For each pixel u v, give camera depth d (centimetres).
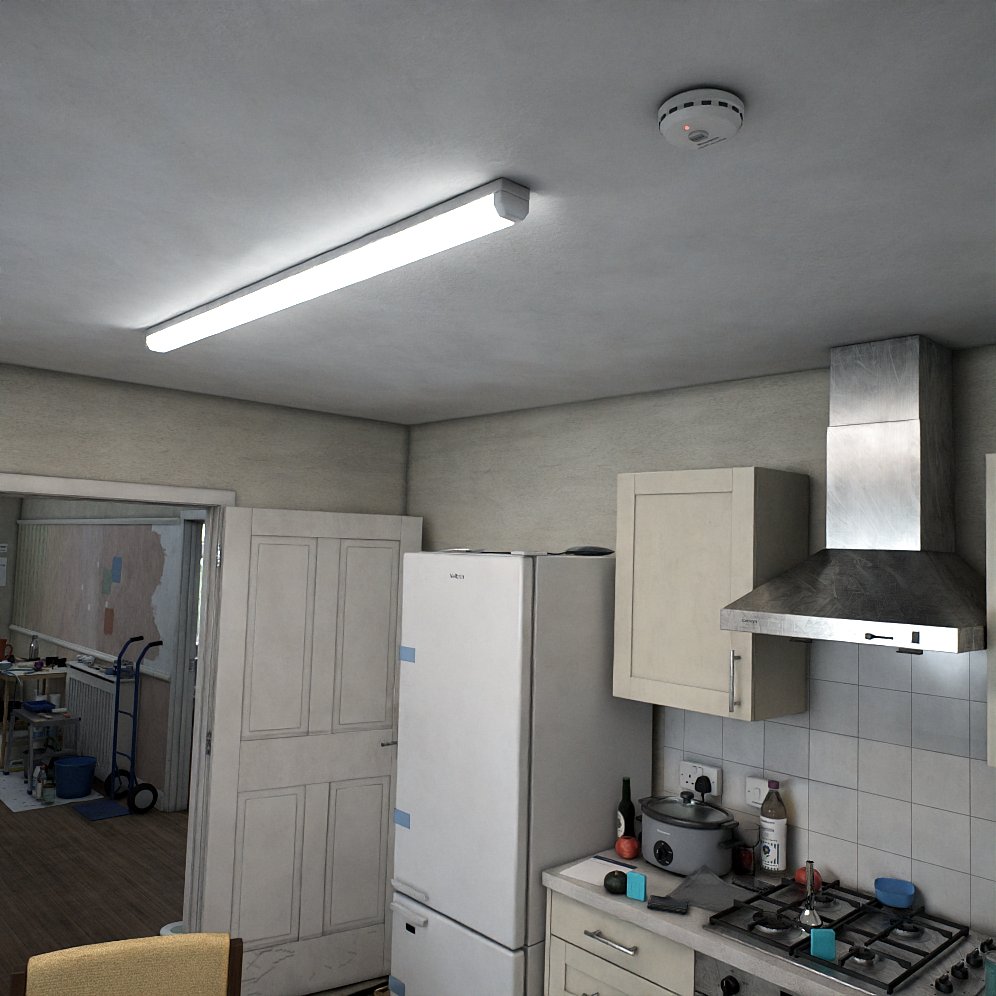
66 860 497.0
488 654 265.6
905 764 240.4
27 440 306.2
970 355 236.3
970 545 232.9
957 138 121.0
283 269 188.6
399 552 386.2
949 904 229.7
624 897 239.3
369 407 370.9
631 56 103.8
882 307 201.8
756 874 260.1
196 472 347.9
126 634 667.1
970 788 228.0
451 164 134.5
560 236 163.5
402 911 285.8
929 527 223.3
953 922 223.5
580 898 245.6
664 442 309.2
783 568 255.7
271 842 351.3
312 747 361.4
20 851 508.8
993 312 202.8
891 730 243.8
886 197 141.3
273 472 371.2
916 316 208.2
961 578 218.7
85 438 319.5
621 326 226.2
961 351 238.0
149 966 216.4
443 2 94.7
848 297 195.1
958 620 193.1
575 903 249.6
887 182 135.7
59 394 313.8
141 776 626.5
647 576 271.9
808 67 104.9
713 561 254.7
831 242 161.9
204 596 354.8
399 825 292.9
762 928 218.4
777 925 217.4
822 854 255.8
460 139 126.2
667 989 225.7
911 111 114.2
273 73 110.2
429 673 286.0
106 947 213.9
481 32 100.0
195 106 119.2
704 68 105.8
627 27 98.1
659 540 269.5
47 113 122.6
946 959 206.7
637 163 132.0
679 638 261.5
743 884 251.0
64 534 795.4
